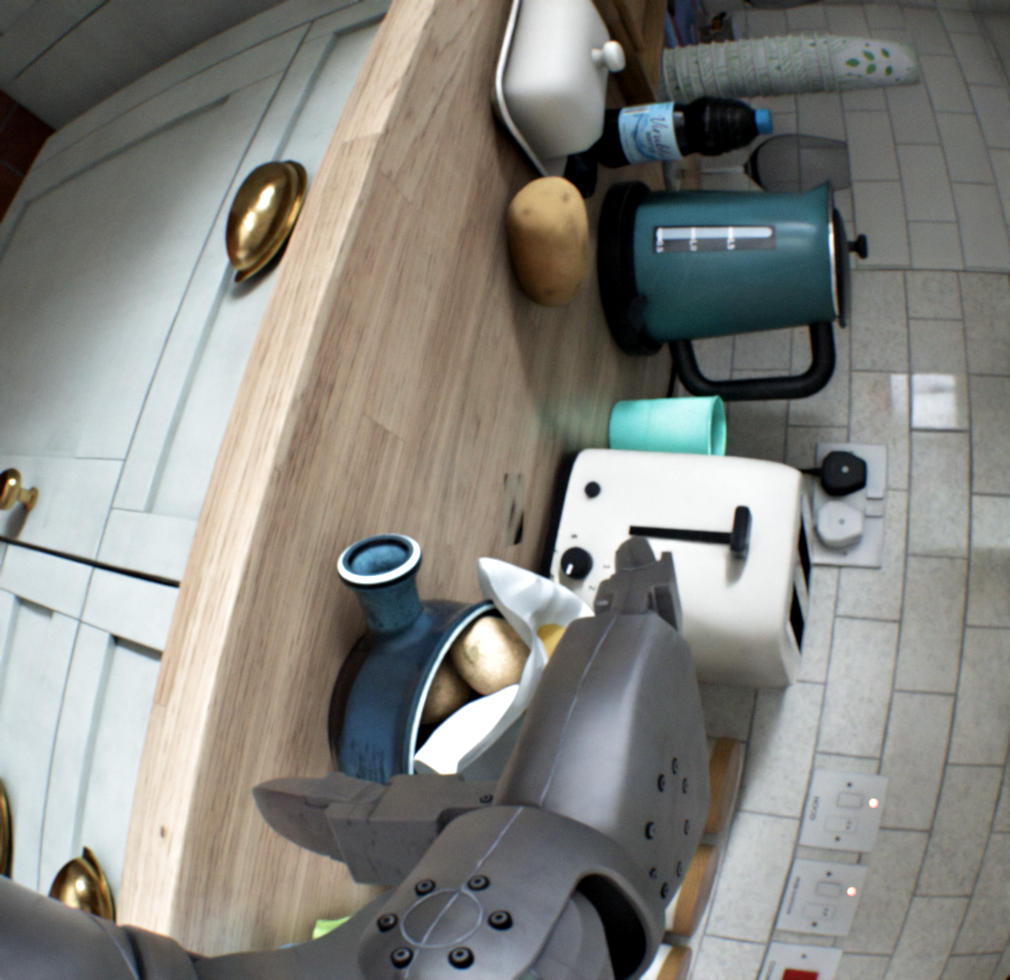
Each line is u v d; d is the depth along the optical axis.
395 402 0.402
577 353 0.618
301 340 0.342
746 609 0.480
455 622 0.348
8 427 0.588
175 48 0.738
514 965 0.109
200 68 0.646
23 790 0.408
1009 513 0.667
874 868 0.618
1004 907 0.515
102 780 0.381
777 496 0.500
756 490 0.506
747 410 0.860
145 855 0.286
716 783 0.624
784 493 0.501
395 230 0.392
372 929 0.124
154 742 0.304
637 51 0.643
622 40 0.633
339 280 0.356
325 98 0.506
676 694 0.188
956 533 0.694
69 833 0.372
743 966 0.642
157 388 0.460
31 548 0.522
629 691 0.176
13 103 0.921
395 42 0.405
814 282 0.585
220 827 0.299
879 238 0.840
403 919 0.122
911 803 0.625
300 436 0.339
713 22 0.934
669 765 0.175
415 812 0.186
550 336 0.570
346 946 0.125
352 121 0.391
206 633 0.309
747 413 0.859
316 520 0.352
